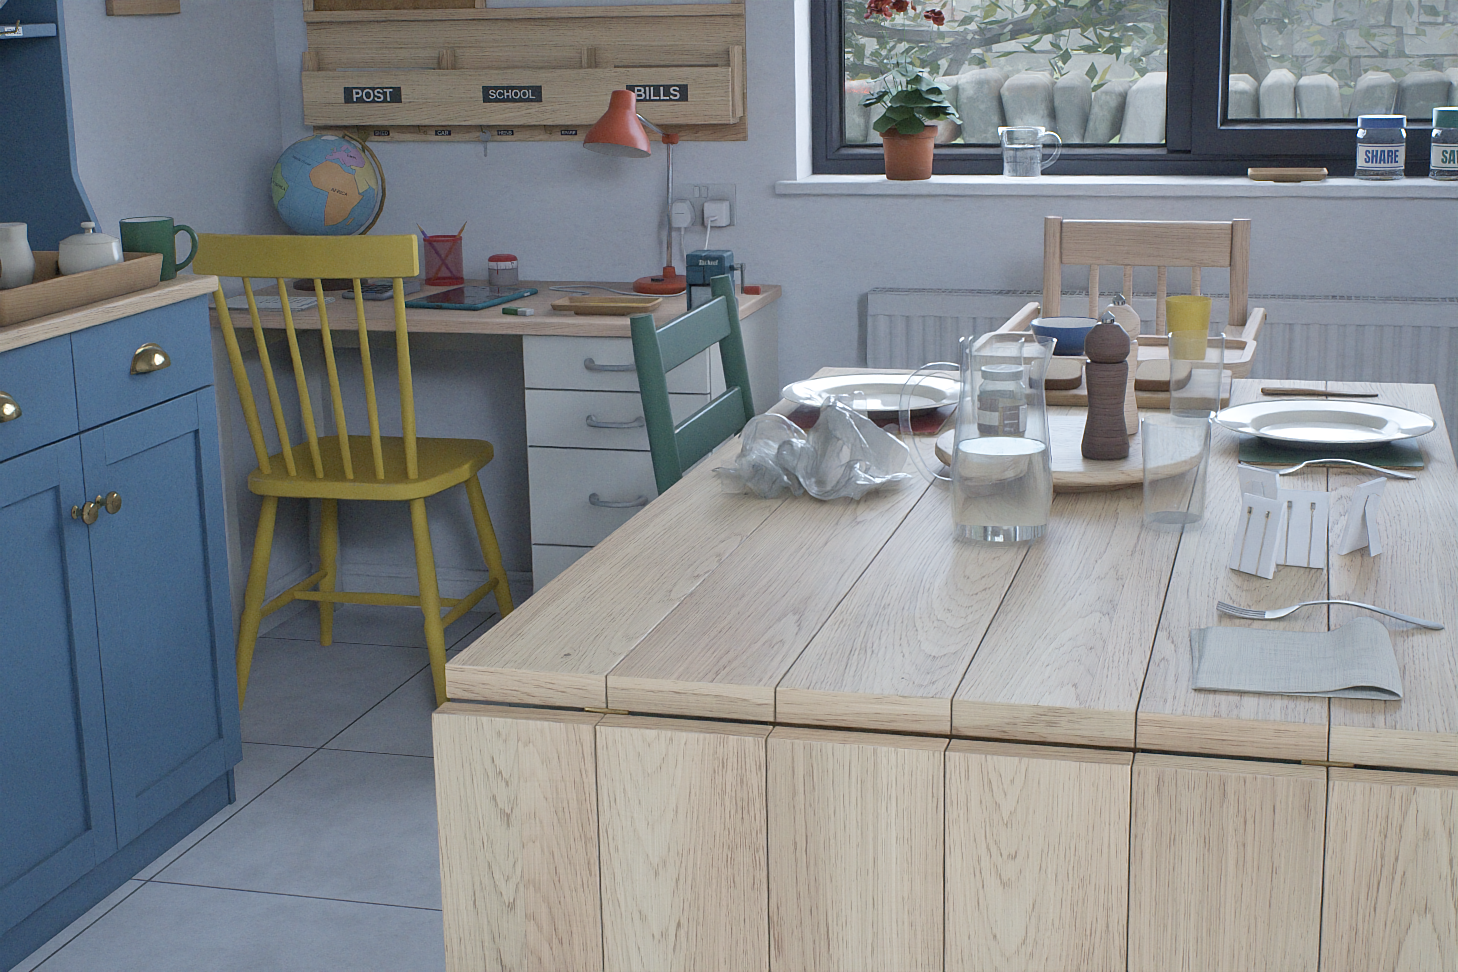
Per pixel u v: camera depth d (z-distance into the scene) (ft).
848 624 6.403
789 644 6.220
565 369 12.888
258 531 13.222
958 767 5.640
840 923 5.834
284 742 12.749
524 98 14.161
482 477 15.155
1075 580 6.822
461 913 6.147
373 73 14.407
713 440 9.753
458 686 6.109
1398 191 12.985
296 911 10.393
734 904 5.907
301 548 15.528
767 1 13.847
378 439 12.805
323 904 10.467
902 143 13.819
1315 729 5.476
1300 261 13.327
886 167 13.972
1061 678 5.868
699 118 13.877
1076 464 7.924
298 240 12.272
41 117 11.126
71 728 10.136
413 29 14.489
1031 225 13.721
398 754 12.513
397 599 13.658
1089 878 5.612
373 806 11.716
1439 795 5.317
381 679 13.883
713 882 5.909
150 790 10.813
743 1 13.828
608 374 12.821
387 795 11.873
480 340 14.686
